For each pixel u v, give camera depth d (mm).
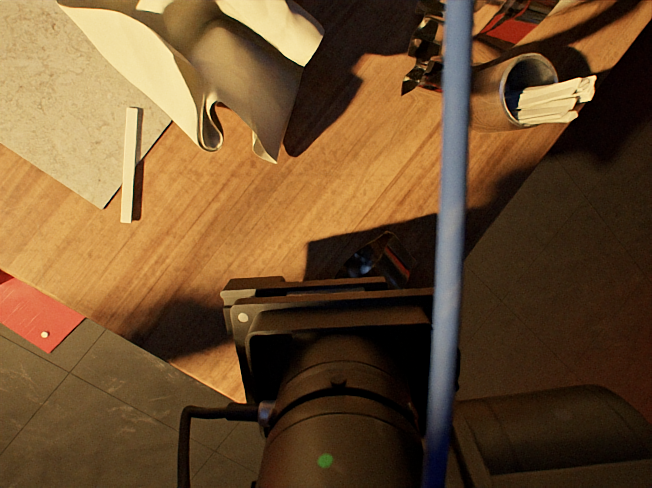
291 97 226
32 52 191
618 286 1768
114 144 209
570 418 95
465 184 58
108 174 211
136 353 1265
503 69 218
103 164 209
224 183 229
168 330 238
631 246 1739
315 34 166
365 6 229
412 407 129
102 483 1323
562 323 1724
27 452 1239
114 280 224
